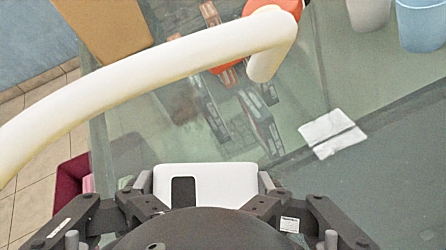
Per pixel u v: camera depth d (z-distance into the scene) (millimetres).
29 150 62
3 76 2663
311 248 186
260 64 85
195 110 613
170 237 97
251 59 88
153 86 65
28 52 2606
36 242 140
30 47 2588
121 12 731
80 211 171
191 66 65
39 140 62
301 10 672
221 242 93
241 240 96
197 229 99
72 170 1621
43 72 2729
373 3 543
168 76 65
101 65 796
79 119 63
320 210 177
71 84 63
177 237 96
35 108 62
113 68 63
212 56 65
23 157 63
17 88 2743
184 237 95
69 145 2205
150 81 64
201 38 64
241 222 107
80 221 165
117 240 146
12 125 62
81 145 2168
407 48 531
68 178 1610
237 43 65
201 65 65
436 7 462
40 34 2552
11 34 2500
